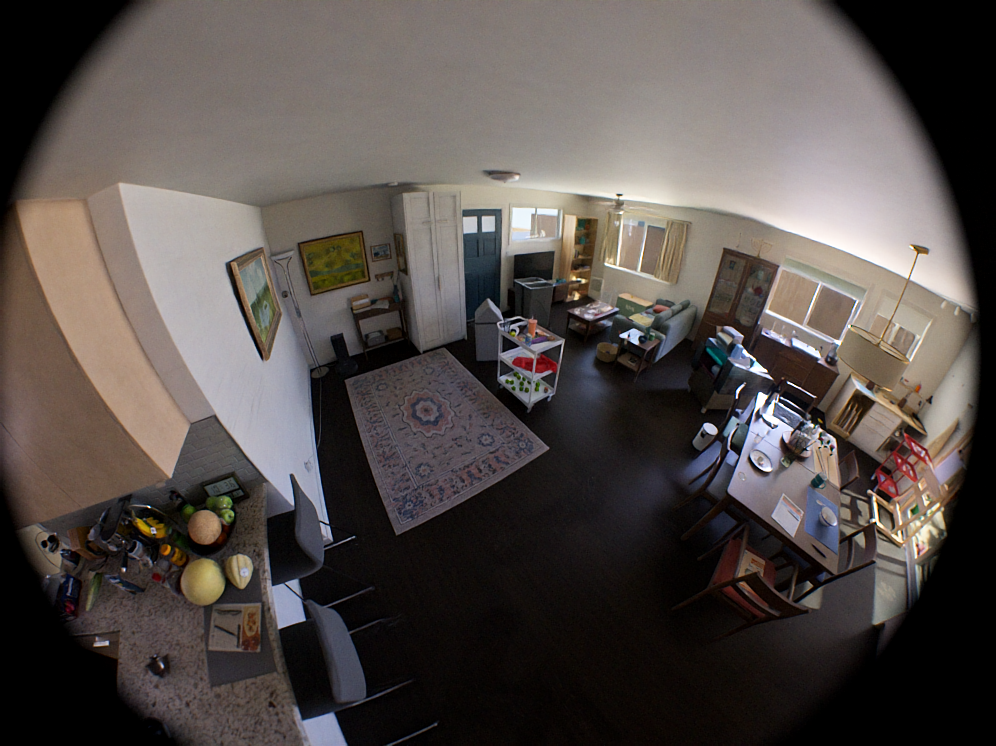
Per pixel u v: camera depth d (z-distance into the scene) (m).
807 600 0.702
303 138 0.678
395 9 0.197
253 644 0.461
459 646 1.068
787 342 2.595
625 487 1.995
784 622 0.678
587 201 5.263
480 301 4.931
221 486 0.914
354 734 0.534
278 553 0.975
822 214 0.785
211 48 0.137
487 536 1.726
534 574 1.464
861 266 1.451
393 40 0.274
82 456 0.291
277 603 0.933
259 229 2.229
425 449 2.446
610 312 4.271
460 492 2.053
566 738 0.555
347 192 2.874
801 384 2.384
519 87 0.494
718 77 0.249
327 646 0.504
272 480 1.158
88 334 0.305
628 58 0.293
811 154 0.325
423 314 3.688
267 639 0.498
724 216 3.076
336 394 3.138
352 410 2.896
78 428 0.278
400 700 0.757
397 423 2.737
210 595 0.502
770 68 0.155
